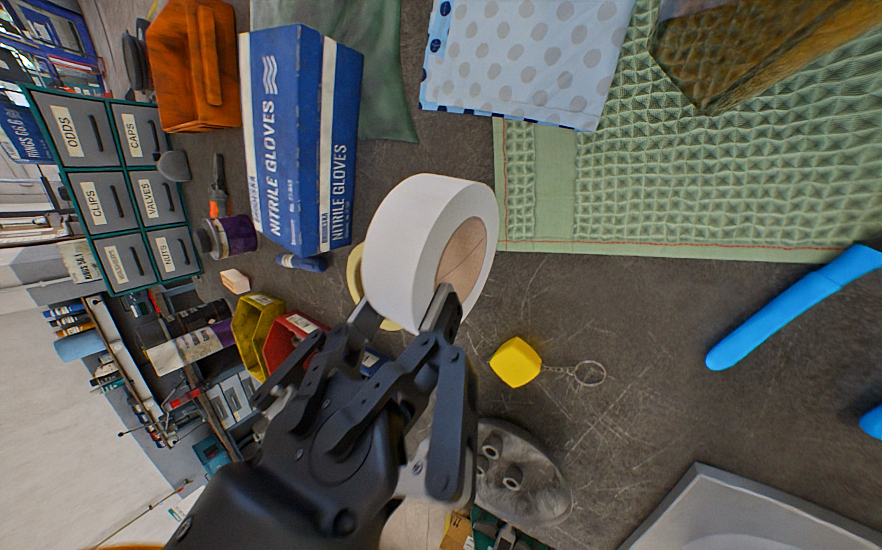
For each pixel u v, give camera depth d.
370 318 0.171
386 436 0.098
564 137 0.164
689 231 0.142
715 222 0.133
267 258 0.456
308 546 0.066
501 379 0.256
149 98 0.600
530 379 0.217
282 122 0.210
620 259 0.170
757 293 0.132
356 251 0.276
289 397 0.138
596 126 0.149
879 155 0.092
